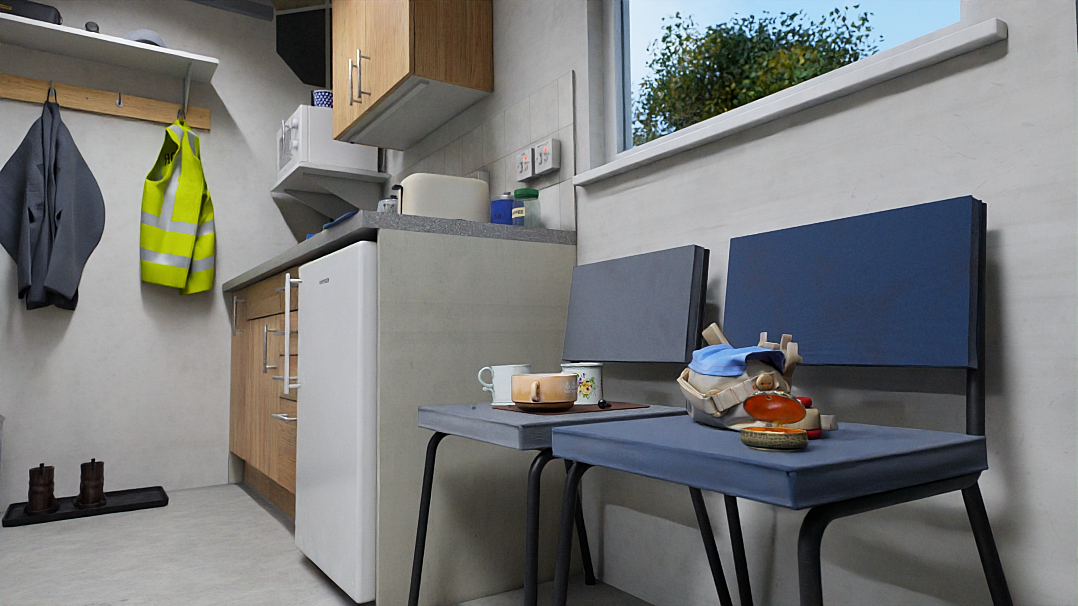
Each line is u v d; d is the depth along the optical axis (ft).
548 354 5.836
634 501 5.369
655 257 4.793
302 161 9.440
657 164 5.240
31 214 8.875
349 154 9.798
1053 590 3.078
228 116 10.557
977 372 3.064
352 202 9.953
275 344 7.861
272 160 10.865
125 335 9.640
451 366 5.327
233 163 10.549
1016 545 3.193
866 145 3.832
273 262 7.456
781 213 4.284
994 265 3.286
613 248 5.659
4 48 9.148
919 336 3.204
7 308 8.972
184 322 10.043
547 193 6.460
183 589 5.717
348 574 5.061
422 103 7.773
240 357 9.654
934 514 3.489
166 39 10.173
